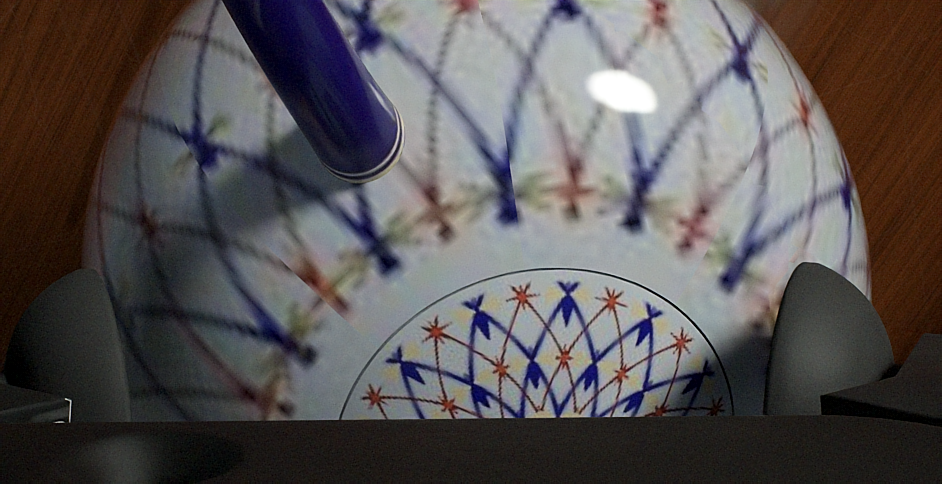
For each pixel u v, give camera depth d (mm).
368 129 206
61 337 200
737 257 224
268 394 221
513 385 214
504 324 213
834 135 250
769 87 235
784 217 229
